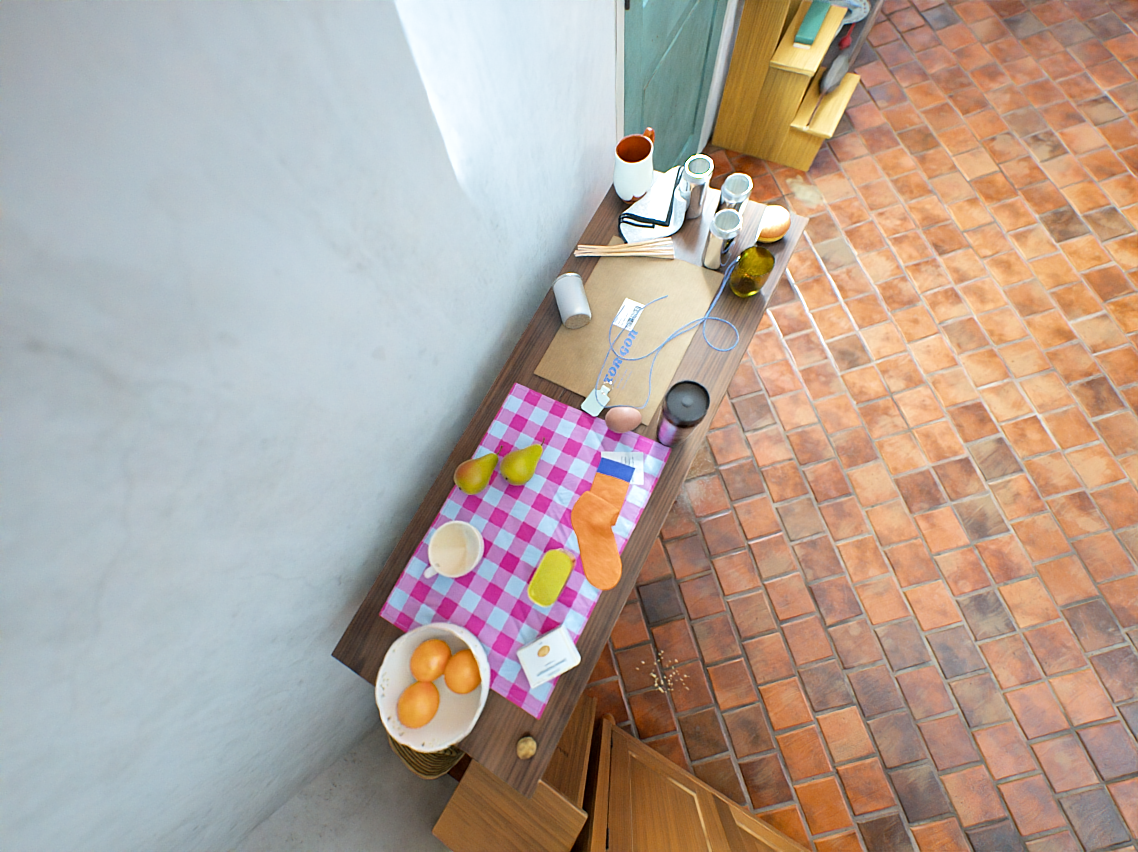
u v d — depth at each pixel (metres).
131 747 0.542
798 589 1.412
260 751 0.827
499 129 0.643
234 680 0.664
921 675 1.310
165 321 0.369
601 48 0.797
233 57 0.331
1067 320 1.540
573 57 0.730
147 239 0.334
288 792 1.026
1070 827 1.181
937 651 1.320
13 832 0.452
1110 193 1.642
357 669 0.746
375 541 0.863
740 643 1.396
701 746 1.329
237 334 0.429
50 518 0.358
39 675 0.406
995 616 1.327
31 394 0.314
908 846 1.208
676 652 1.406
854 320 1.631
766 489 1.512
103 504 0.389
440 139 0.551
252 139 0.367
